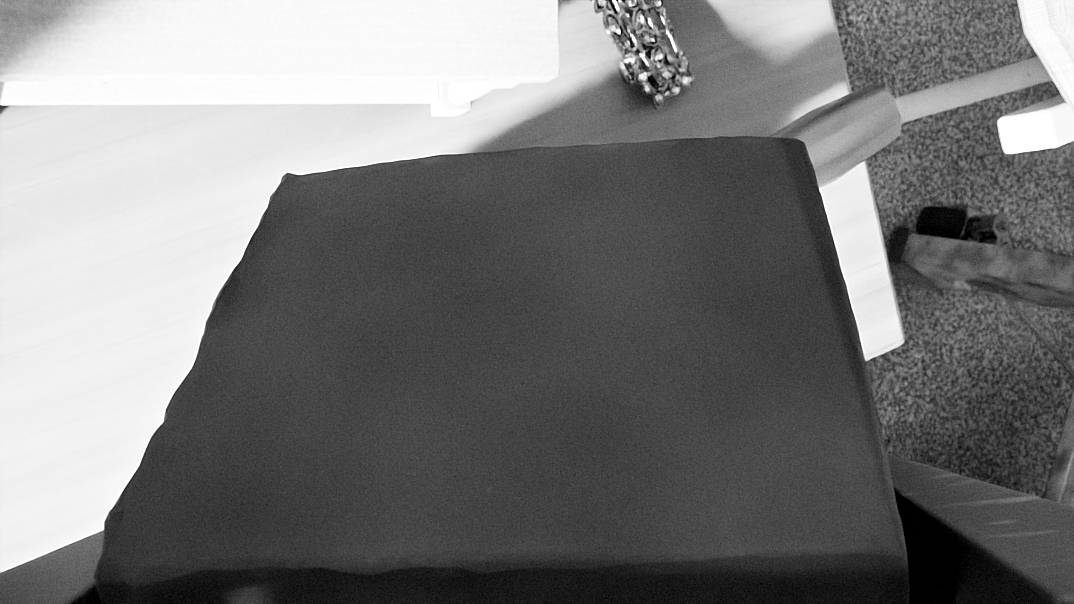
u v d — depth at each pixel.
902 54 1.371
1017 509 0.077
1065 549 0.069
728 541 0.068
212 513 0.072
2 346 0.321
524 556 0.067
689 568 0.066
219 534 0.070
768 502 0.070
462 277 0.092
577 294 0.089
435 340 0.086
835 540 0.067
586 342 0.084
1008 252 1.206
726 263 0.091
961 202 1.405
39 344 0.324
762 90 0.394
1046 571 0.066
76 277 0.326
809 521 0.068
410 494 0.072
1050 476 1.115
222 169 0.338
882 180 1.368
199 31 0.252
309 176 0.111
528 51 0.276
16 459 0.323
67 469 0.327
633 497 0.071
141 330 0.332
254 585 0.068
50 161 0.323
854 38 1.349
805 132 0.352
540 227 0.097
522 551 0.068
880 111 0.359
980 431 1.425
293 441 0.077
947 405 1.408
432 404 0.079
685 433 0.075
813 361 0.080
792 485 0.071
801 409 0.076
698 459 0.073
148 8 0.248
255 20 0.256
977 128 1.409
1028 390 1.447
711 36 0.387
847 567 0.066
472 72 0.272
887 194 1.371
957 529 0.075
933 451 1.404
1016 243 1.433
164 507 0.073
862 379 0.078
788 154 0.104
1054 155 1.448
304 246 0.099
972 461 1.423
